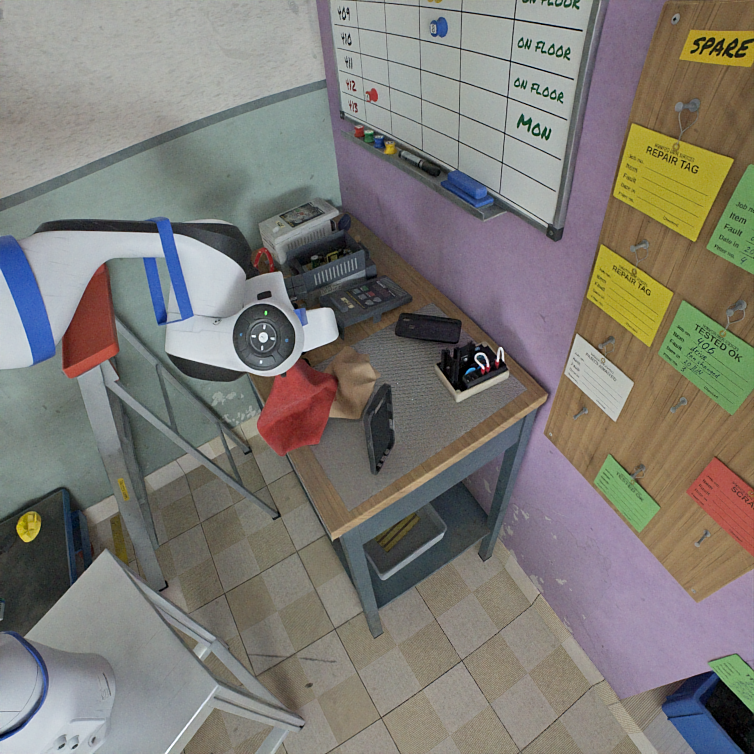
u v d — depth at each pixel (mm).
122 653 707
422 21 719
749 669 651
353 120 1108
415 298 1104
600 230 616
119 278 1205
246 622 1426
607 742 1096
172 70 959
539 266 773
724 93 386
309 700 1259
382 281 1126
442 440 840
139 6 852
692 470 603
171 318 503
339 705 1245
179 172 1124
